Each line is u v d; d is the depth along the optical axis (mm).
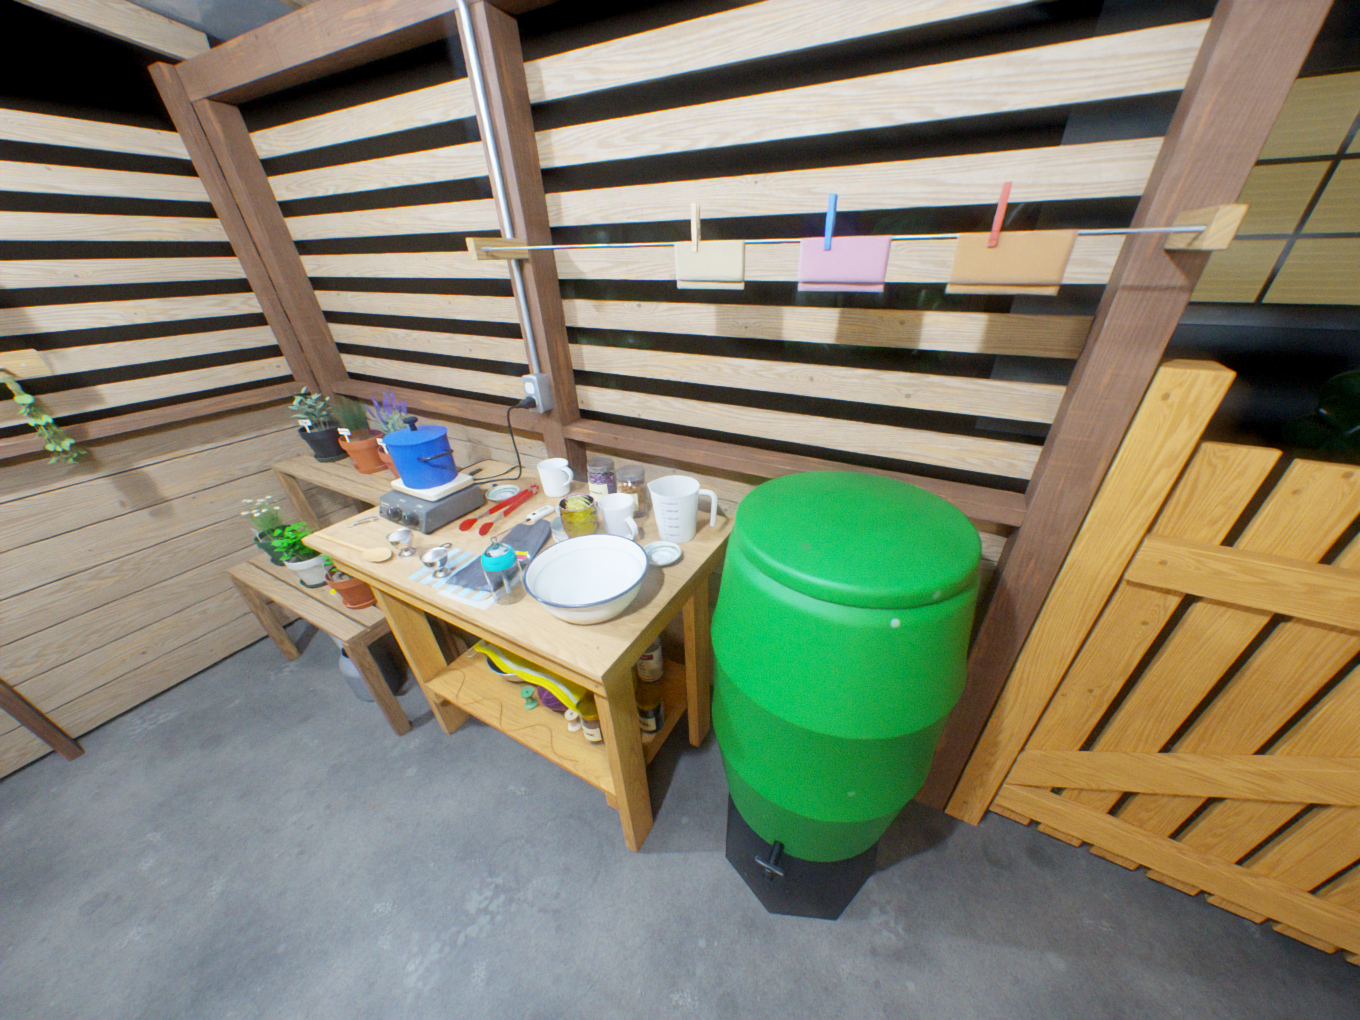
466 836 1373
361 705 1781
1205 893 1174
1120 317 711
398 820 1415
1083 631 959
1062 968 1100
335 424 1845
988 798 1296
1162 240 654
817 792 833
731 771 1007
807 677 715
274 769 1564
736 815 1193
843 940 1152
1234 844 1061
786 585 687
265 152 1574
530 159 1104
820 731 738
